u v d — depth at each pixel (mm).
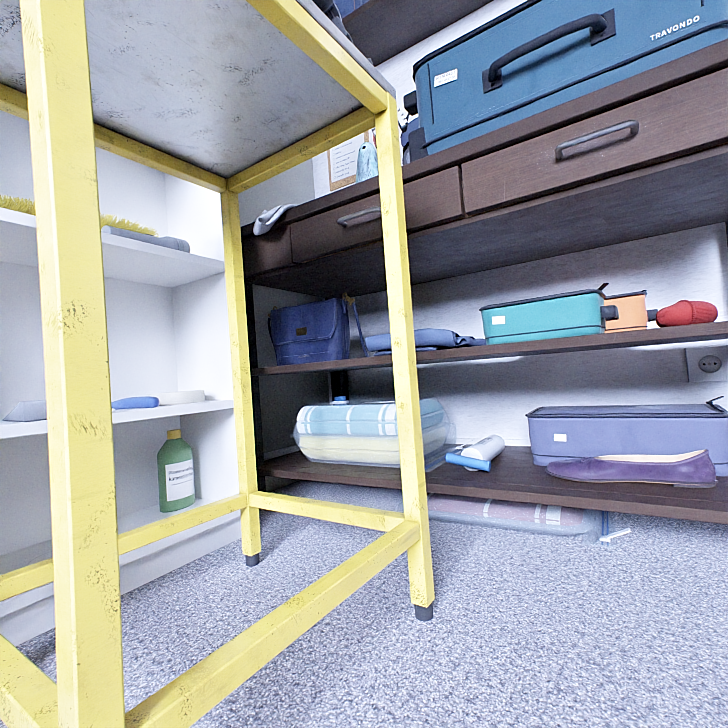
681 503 613
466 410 1264
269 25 448
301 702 430
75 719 224
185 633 565
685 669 442
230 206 764
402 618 560
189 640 549
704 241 958
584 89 676
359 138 1448
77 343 235
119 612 243
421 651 493
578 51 679
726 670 438
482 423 1238
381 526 582
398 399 561
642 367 1023
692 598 565
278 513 1038
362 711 413
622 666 450
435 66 812
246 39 464
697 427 743
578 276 1095
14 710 280
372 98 539
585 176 657
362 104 586
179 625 585
